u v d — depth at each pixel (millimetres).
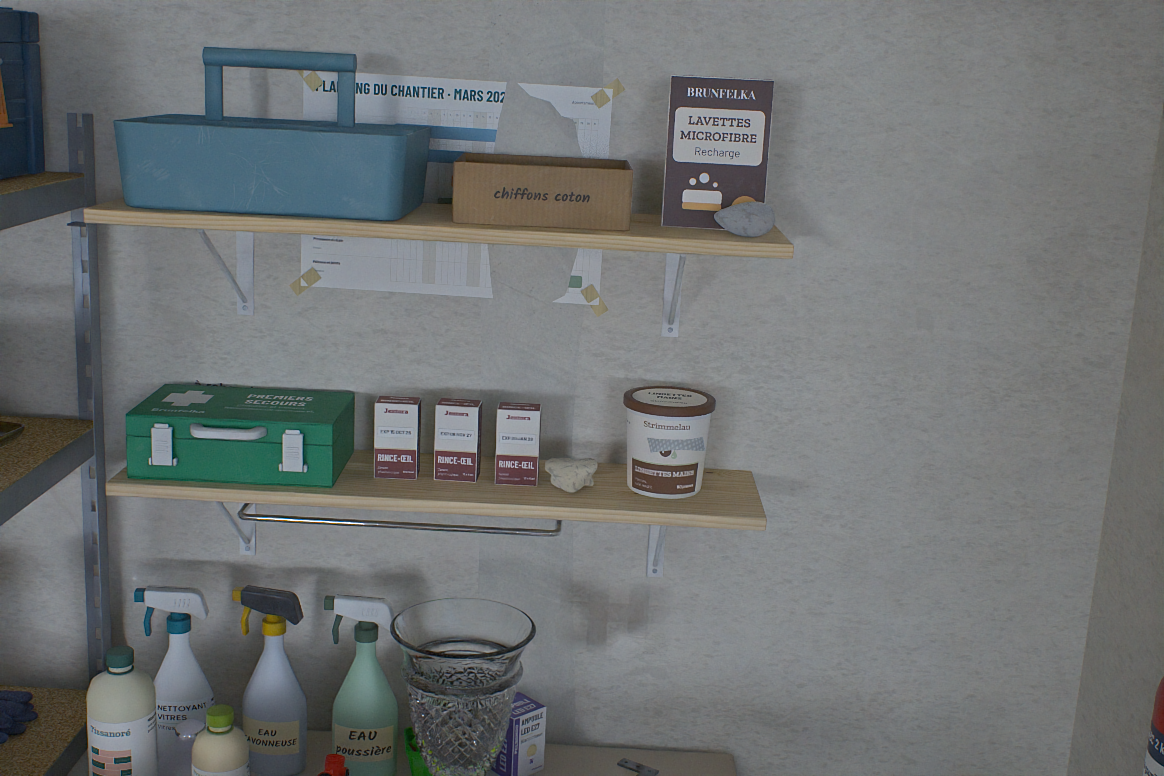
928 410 1944
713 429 1959
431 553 2014
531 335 1934
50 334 1953
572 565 2013
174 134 1650
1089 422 1941
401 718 2077
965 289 1902
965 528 1983
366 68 1855
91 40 1857
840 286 1906
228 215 1658
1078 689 2036
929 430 1951
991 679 2036
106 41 1856
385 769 1928
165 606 1879
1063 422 1942
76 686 2080
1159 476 1785
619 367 1942
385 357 1948
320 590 2033
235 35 1850
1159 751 1465
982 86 1838
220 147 1652
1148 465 1823
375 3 1835
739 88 1710
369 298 1929
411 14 1837
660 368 1940
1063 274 1894
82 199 1841
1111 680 1912
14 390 1974
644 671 2049
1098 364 1922
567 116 1862
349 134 1639
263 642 2055
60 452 1812
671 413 1783
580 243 1651
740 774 2084
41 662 2072
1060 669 2030
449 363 1947
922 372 1931
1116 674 1895
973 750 2064
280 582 2032
